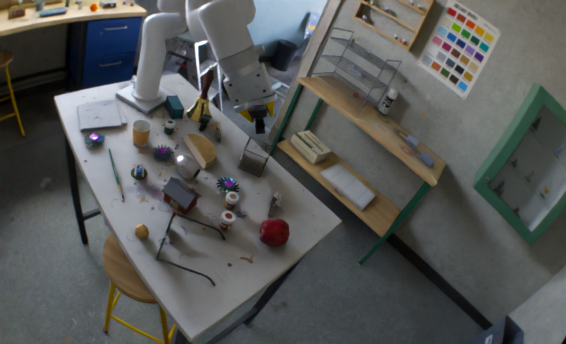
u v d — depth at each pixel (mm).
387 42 1922
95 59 1839
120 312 1195
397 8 1787
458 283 1981
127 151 817
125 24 1850
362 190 2153
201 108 1048
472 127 1692
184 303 557
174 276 596
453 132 1793
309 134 2345
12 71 1682
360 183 2214
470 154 1745
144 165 805
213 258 672
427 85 1829
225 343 1300
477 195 1767
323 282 1820
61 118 800
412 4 1672
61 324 978
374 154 2240
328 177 2119
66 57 2041
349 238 2218
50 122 1897
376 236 2343
